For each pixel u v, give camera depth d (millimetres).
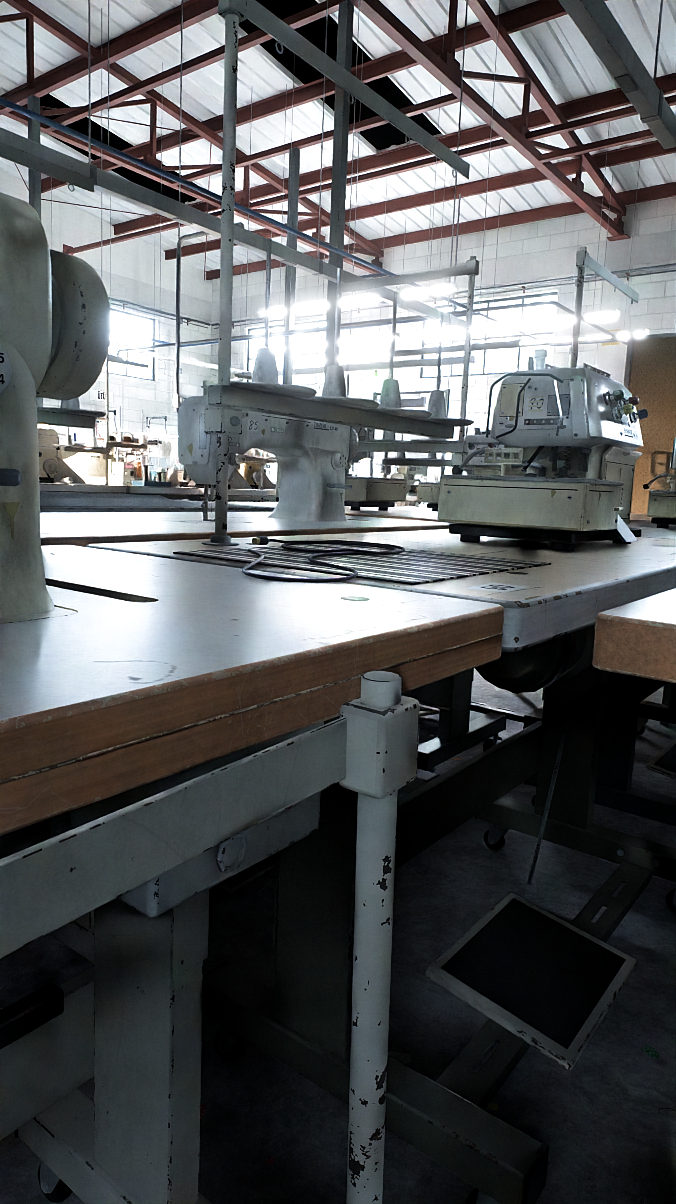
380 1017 319
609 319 10244
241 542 1024
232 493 4707
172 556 810
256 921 1479
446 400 9086
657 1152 996
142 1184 756
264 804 262
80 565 690
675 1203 925
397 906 1553
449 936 1457
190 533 1163
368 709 291
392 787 296
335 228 5576
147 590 556
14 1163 940
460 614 509
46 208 11812
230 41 888
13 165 11046
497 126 7114
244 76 8306
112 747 287
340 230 5586
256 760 256
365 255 12483
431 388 11963
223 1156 962
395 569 747
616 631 531
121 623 428
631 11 6744
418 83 8094
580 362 10530
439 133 9057
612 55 2057
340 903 942
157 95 8548
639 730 2717
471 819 1979
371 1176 331
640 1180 954
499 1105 1061
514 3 6805
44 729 264
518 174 9656
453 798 1396
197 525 1354
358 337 10127
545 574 784
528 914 1313
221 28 7573
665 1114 1058
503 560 896
